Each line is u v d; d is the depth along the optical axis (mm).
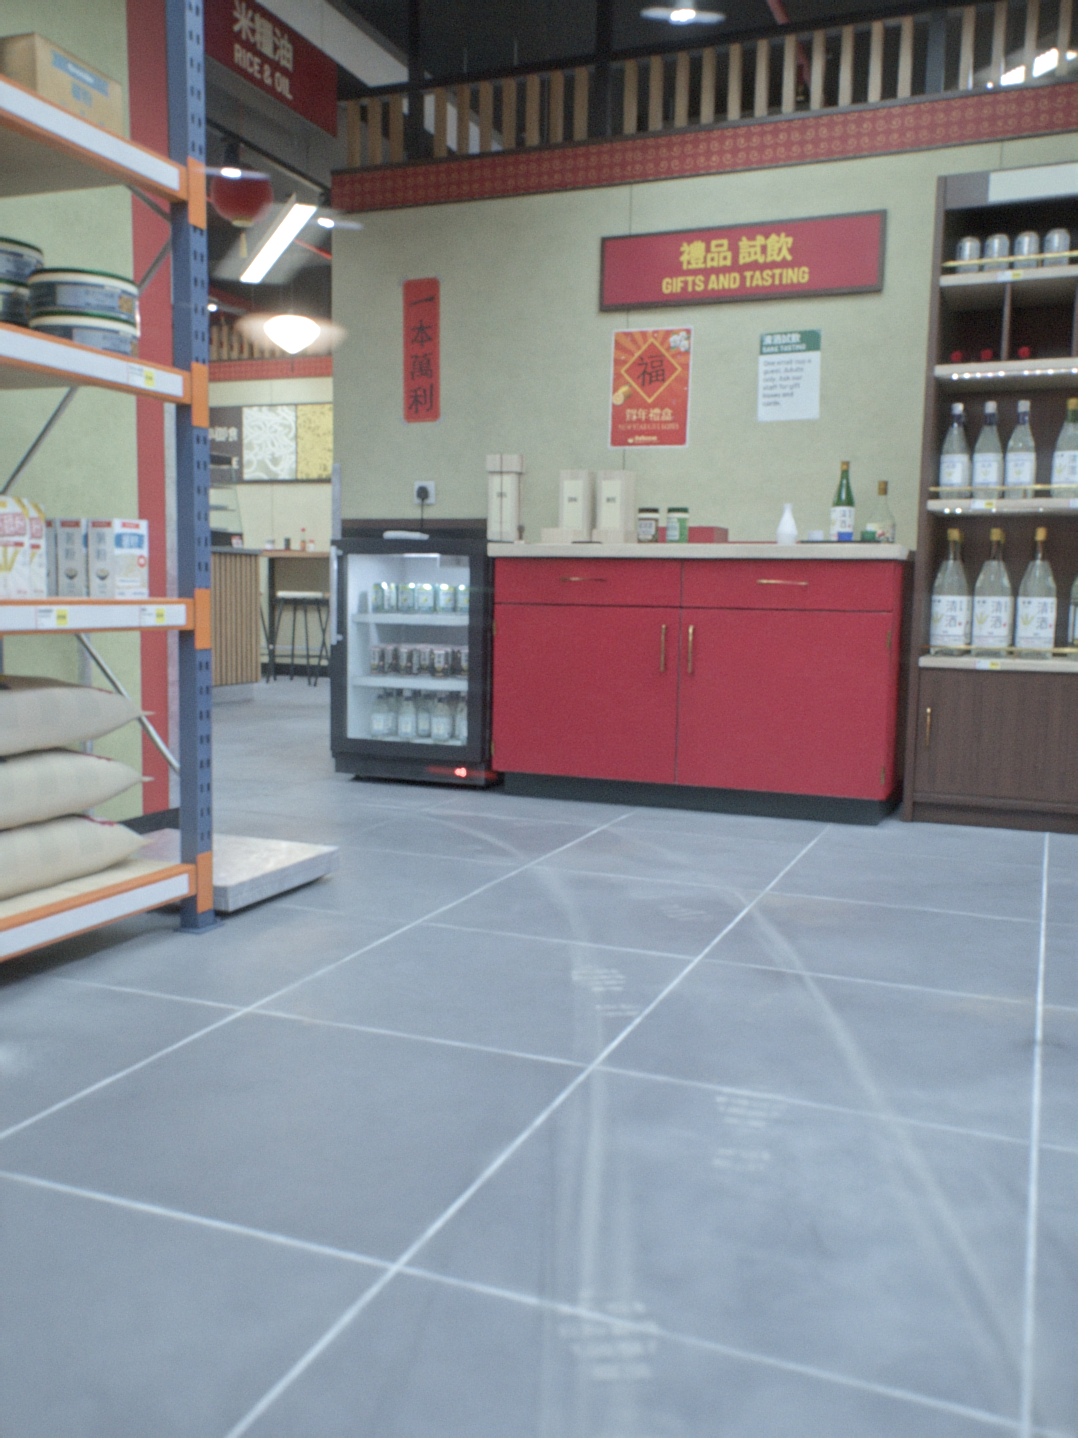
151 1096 1782
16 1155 1598
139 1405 1123
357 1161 1591
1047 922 2823
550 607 4214
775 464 4468
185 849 2611
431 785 4584
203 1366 1178
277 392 9719
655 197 4547
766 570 3933
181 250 2487
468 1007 2174
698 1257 1379
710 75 4473
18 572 2170
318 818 3900
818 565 3872
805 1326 1257
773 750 3974
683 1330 1245
